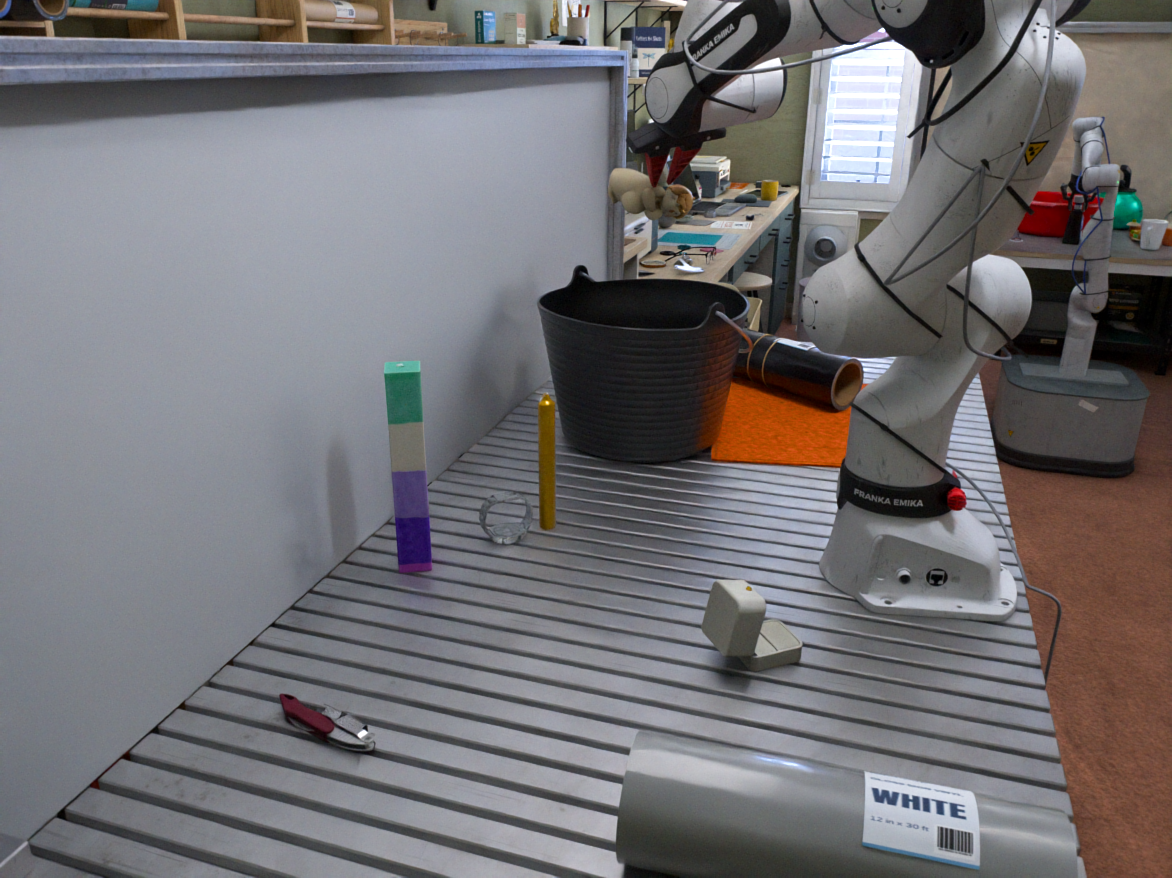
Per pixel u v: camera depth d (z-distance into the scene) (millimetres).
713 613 966
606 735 870
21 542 712
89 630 786
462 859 735
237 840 751
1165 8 4348
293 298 1005
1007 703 923
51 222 704
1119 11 4408
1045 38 797
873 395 1054
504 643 1006
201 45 789
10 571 705
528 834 759
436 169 1283
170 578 873
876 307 953
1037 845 628
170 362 840
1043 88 767
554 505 1238
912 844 638
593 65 1774
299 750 849
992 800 668
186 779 814
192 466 884
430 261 1298
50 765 763
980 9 782
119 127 754
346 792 801
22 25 1148
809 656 987
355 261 1114
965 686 941
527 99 1562
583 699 919
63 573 753
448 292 1363
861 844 645
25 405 701
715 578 1143
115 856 736
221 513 933
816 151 4997
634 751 708
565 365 1419
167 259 822
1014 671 965
